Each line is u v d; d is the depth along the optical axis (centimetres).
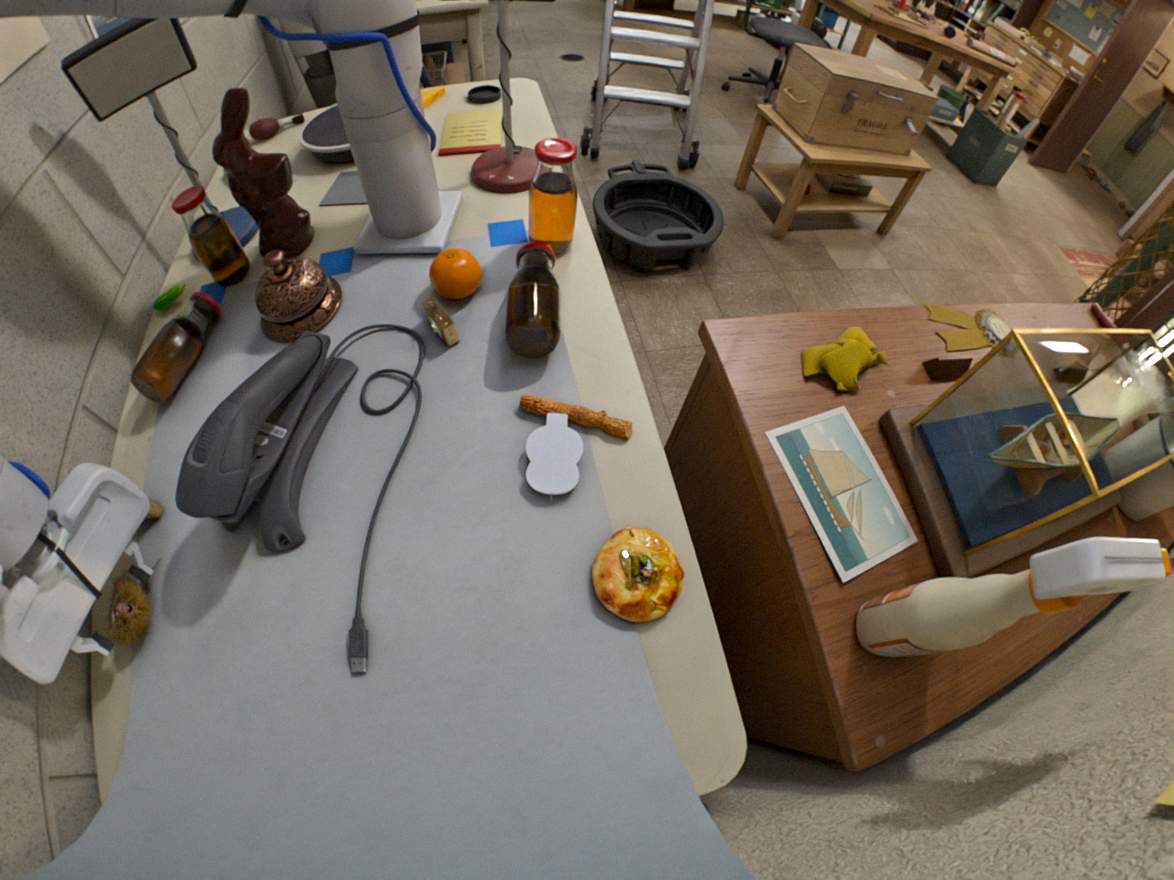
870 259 179.3
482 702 34.6
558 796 28.1
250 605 36.4
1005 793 19.0
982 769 23.4
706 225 164.5
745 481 47.1
